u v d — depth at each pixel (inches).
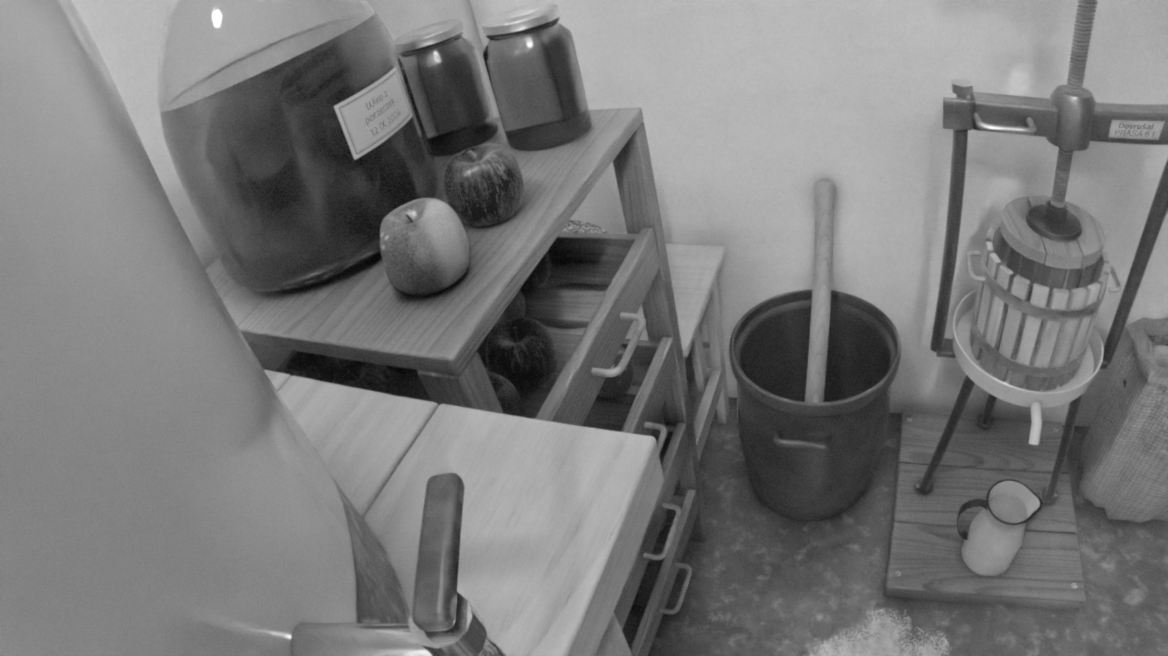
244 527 6.42
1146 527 38.29
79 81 5.21
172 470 5.43
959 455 47.61
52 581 3.79
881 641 38.89
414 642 6.40
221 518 6.03
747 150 44.79
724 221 49.28
